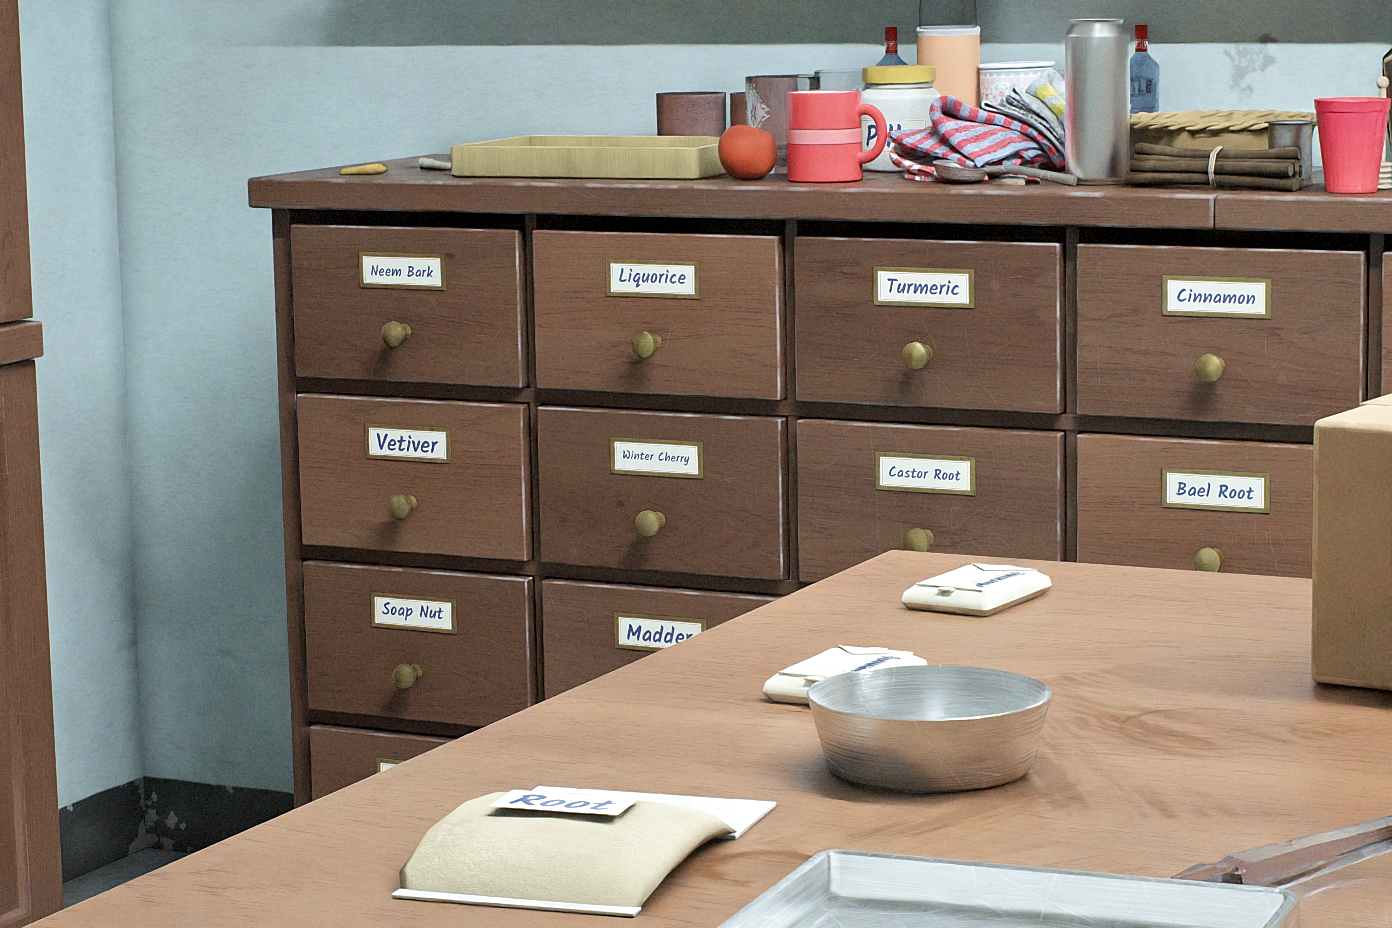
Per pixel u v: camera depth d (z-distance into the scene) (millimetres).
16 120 3578
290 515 3831
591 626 3658
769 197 3471
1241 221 3248
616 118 4003
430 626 3750
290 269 3781
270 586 4331
